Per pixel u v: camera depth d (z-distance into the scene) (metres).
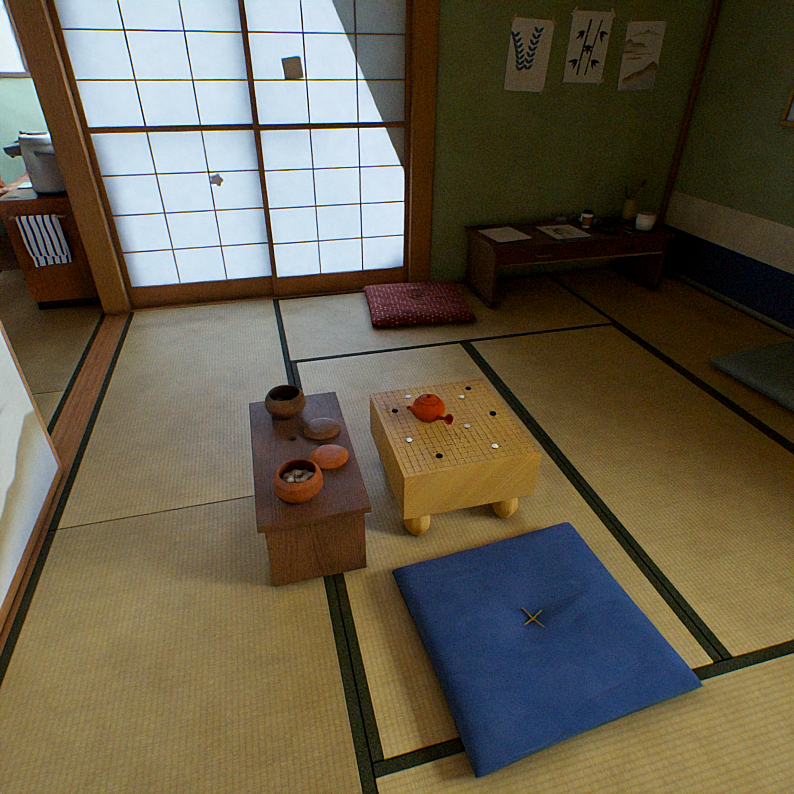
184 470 2.047
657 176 3.738
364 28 2.888
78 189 2.882
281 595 1.579
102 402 2.440
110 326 3.111
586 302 3.456
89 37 2.641
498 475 1.670
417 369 2.711
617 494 1.951
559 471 2.056
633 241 3.396
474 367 2.732
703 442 2.216
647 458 2.126
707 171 3.478
